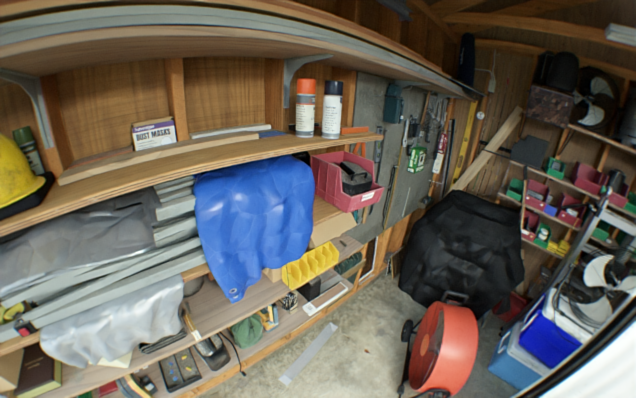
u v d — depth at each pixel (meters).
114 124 0.578
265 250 0.713
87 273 0.405
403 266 2.242
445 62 1.822
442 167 2.385
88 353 0.392
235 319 0.784
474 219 1.603
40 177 0.333
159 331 0.552
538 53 1.149
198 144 0.606
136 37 0.272
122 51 0.334
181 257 0.593
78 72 0.431
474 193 2.165
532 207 1.429
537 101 1.094
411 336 1.806
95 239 0.333
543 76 1.090
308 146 0.686
